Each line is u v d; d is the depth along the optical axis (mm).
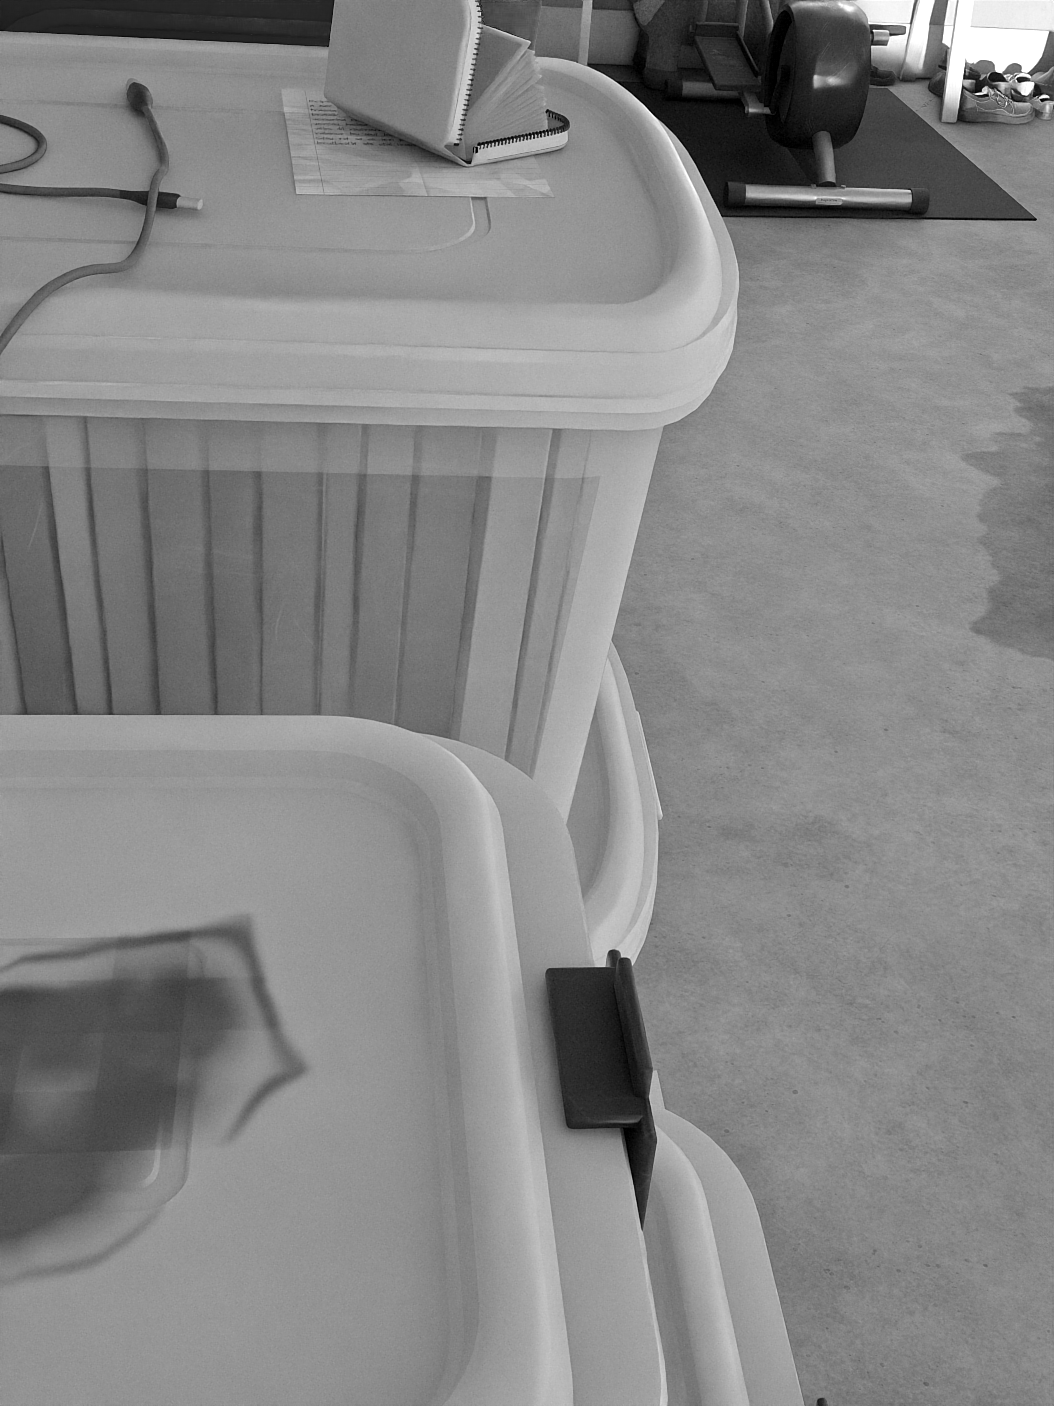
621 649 2411
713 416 3059
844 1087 1760
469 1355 374
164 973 474
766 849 2068
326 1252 402
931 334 3441
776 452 2956
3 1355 375
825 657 2429
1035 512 2837
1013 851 2097
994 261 3815
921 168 4322
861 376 3247
